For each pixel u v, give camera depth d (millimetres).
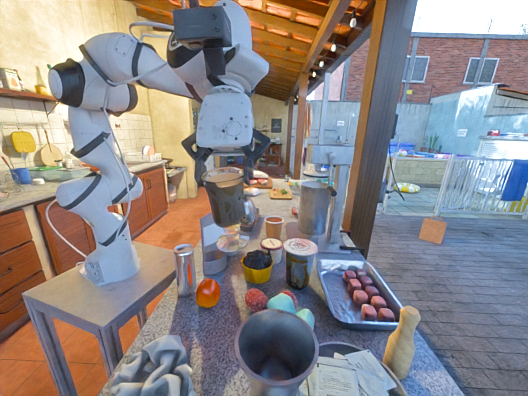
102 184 751
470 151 7115
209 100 402
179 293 695
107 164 744
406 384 473
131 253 878
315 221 982
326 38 2507
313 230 991
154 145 4418
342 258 943
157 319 613
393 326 584
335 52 3347
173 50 426
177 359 486
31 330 1596
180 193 4628
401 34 1024
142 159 3291
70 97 583
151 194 3237
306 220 993
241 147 390
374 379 420
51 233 1755
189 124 4277
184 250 669
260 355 352
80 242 2040
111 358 691
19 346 1479
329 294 729
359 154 1223
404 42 1033
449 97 8043
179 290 690
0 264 1426
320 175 924
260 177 2229
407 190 5727
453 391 463
